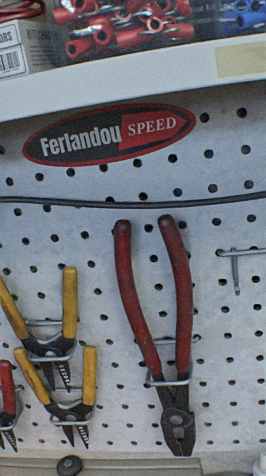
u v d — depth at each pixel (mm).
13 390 386
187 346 344
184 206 305
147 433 417
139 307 340
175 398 371
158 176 312
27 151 319
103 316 397
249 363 365
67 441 440
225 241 324
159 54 151
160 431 413
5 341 397
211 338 361
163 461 457
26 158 321
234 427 397
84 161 316
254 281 337
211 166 303
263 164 297
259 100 280
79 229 339
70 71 158
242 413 389
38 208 337
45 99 163
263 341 354
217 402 388
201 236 325
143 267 343
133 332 348
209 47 147
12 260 360
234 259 325
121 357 383
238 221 316
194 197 314
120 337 374
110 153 310
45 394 396
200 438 409
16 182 331
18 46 161
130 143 305
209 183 308
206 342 363
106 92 159
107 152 310
